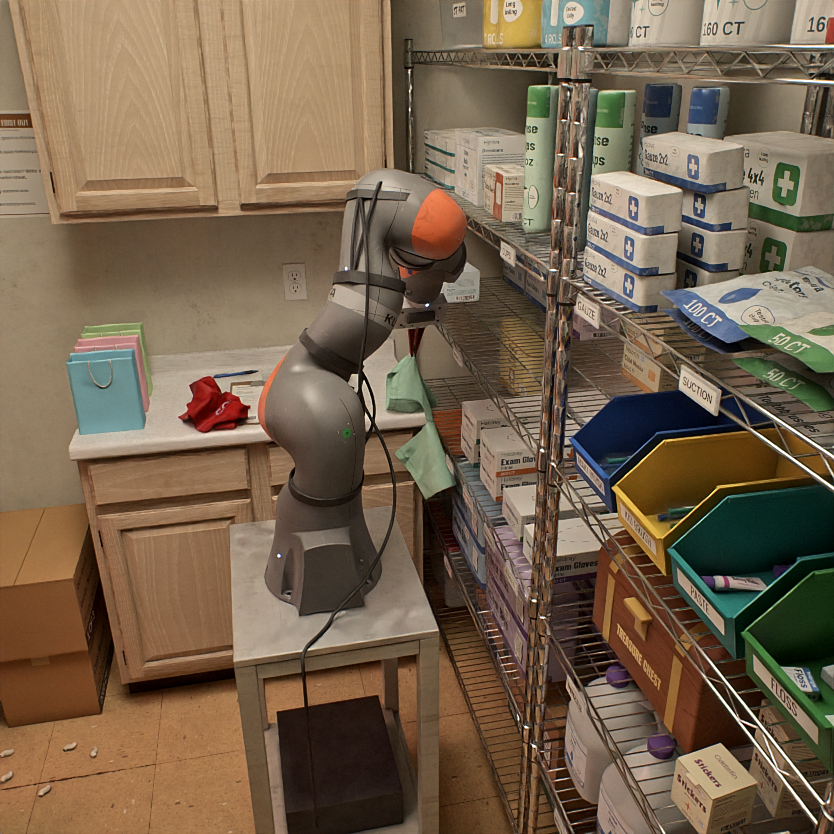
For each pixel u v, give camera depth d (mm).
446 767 2241
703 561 1078
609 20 1276
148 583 2264
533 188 1560
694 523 1078
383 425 2195
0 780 2203
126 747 2320
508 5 1581
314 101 1998
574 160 1205
